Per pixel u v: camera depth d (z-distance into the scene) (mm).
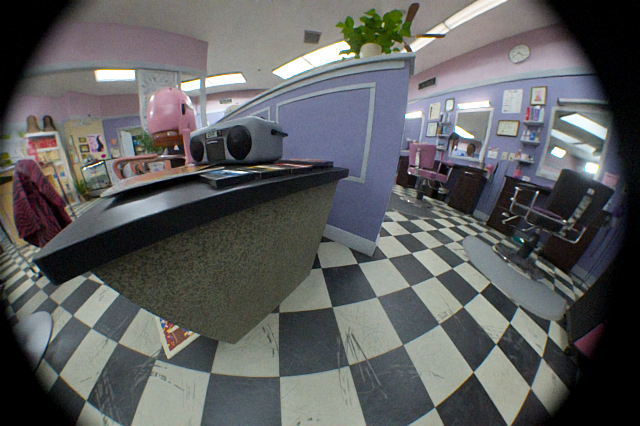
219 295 210
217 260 183
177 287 135
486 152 1261
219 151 433
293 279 503
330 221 939
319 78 614
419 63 1762
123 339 183
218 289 203
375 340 363
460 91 1372
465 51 898
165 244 111
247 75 3009
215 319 220
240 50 1887
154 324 293
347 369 284
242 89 3897
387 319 433
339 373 274
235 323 290
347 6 905
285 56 2297
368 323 429
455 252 779
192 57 1376
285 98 810
